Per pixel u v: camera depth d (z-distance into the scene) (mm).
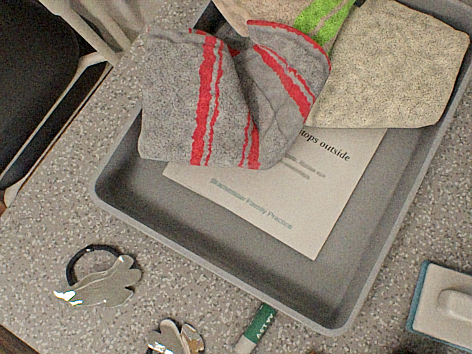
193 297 405
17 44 828
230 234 414
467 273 408
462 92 403
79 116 442
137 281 404
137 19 1026
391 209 402
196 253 380
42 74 827
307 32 405
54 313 402
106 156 392
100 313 402
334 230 414
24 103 818
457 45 413
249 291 367
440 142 435
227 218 417
